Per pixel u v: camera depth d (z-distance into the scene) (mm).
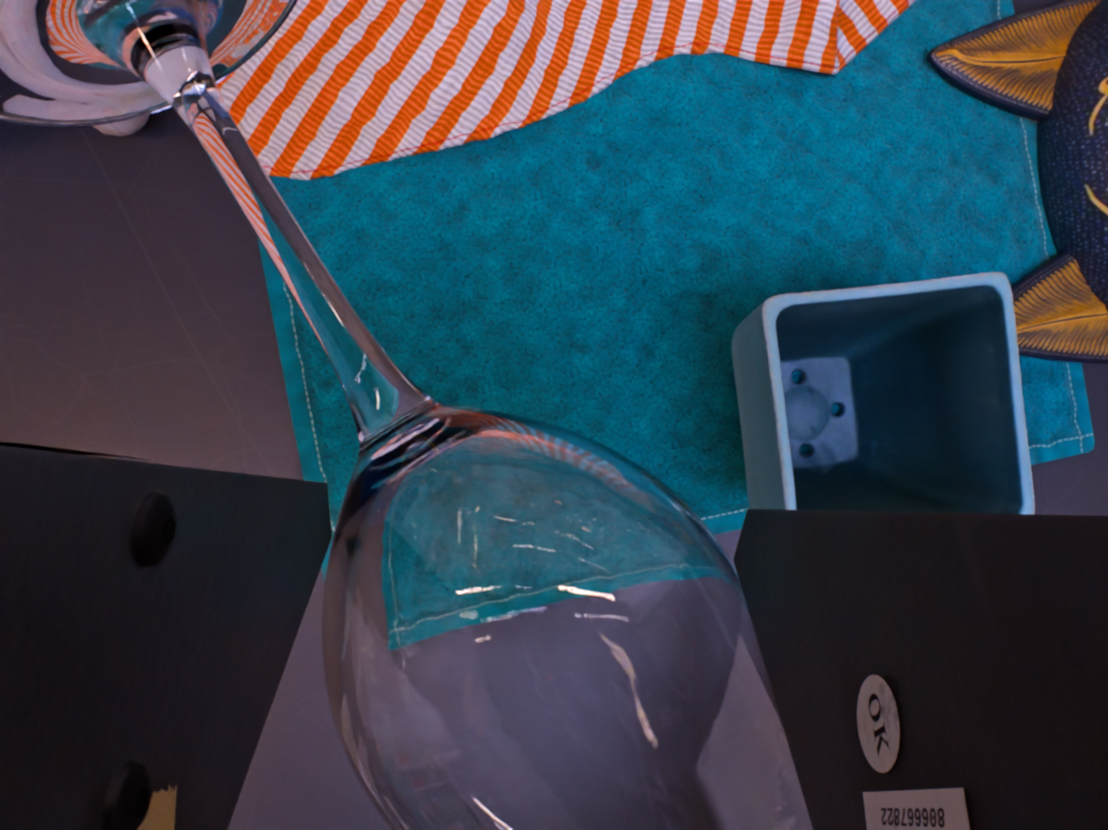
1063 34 346
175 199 319
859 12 343
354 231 323
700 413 338
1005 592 58
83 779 53
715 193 339
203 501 71
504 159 329
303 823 324
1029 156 355
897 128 348
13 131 312
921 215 349
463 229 328
